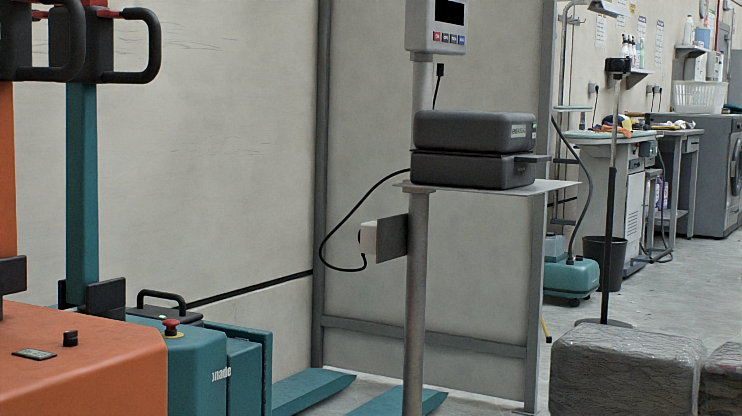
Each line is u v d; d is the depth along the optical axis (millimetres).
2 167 1808
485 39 3428
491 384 3536
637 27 8110
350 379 3616
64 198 2654
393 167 3651
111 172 2805
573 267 5176
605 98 7414
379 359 3756
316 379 3507
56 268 2649
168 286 3069
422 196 2223
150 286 2994
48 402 1476
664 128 7260
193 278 3177
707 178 7870
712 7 11110
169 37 2978
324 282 3842
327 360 3873
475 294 3535
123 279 2264
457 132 2022
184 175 3094
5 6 1736
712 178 7851
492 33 3413
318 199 3790
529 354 3422
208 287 3251
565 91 6520
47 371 1514
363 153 3708
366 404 3243
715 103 7901
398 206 3656
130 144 2865
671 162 7996
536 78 3351
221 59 3213
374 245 2161
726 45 12176
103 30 2109
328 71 3740
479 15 3431
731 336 4673
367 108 3682
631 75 7910
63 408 1504
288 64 3565
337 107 3746
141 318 2373
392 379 3819
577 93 6764
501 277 3480
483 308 3525
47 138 2583
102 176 2774
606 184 6128
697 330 4775
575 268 5168
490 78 3432
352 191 3747
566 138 5636
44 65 2554
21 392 1432
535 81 3353
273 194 3547
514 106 3398
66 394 1507
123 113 2828
